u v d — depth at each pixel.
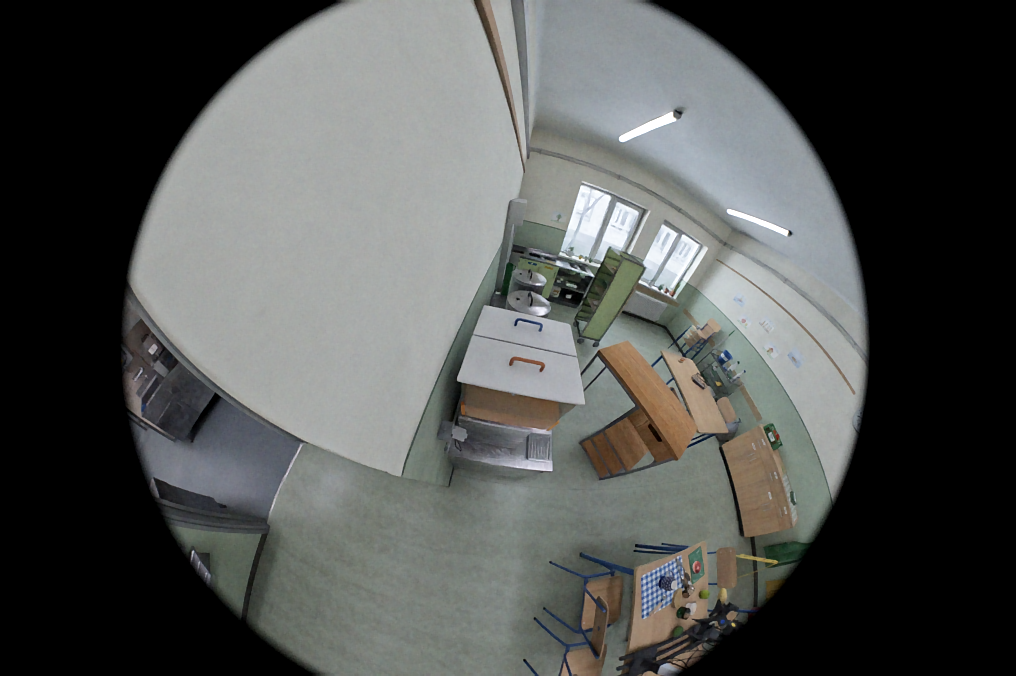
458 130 0.222
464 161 0.301
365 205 0.130
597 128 1.363
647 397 1.116
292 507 0.802
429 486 1.320
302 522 0.758
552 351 0.639
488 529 1.138
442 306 0.449
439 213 0.288
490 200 0.664
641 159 1.696
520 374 0.545
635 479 1.483
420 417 0.437
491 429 0.741
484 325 0.676
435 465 0.701
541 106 1.215
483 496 1.334
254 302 0.061
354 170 0.099
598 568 0.878
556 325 0.745
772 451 0.768
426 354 0.409
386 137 0.109
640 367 1.333
